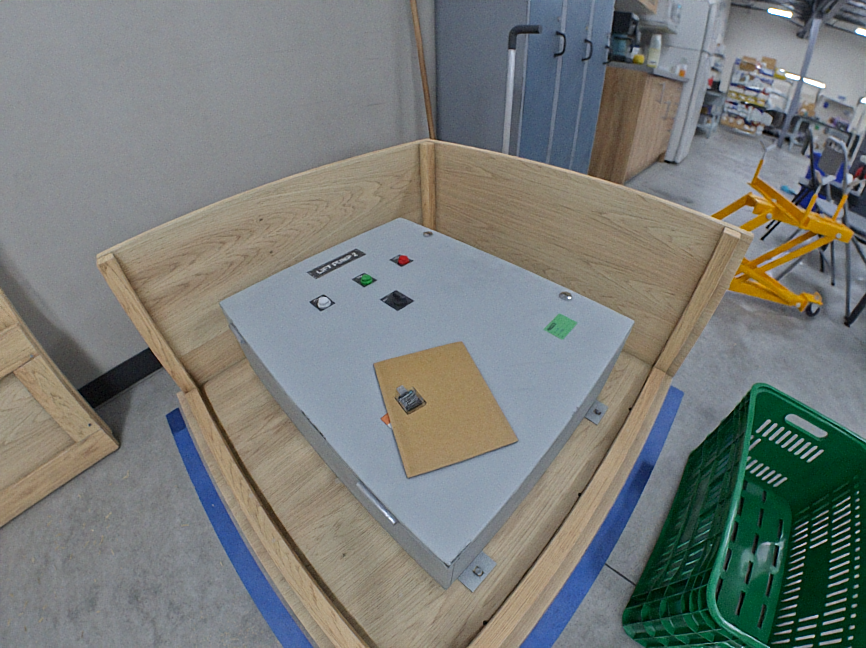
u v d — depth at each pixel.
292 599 0.504
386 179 1.062
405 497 0.425
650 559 0.605
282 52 0.909
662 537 0.638
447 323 0.688
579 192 0.829
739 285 1.282
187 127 0.828
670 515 0.674
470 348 0.633
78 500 0.679
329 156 1.229
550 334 0.656
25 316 0.675
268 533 0.564
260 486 0.673
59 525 0.615
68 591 0.499
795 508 0.597
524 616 0.482
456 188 1.124
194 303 0.782
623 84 1.879
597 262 0.891
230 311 0.735
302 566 0.526
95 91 0.603
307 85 1.027
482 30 1.119
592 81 1.523
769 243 1.788
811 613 0.356
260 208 0.808
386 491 0.431
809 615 0.358
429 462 0.457
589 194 0.812
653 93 1.983
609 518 0.694
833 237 0.949
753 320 1.205
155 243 0.651
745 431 0.521
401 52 1.207
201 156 0.899
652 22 2.178
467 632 0.468
